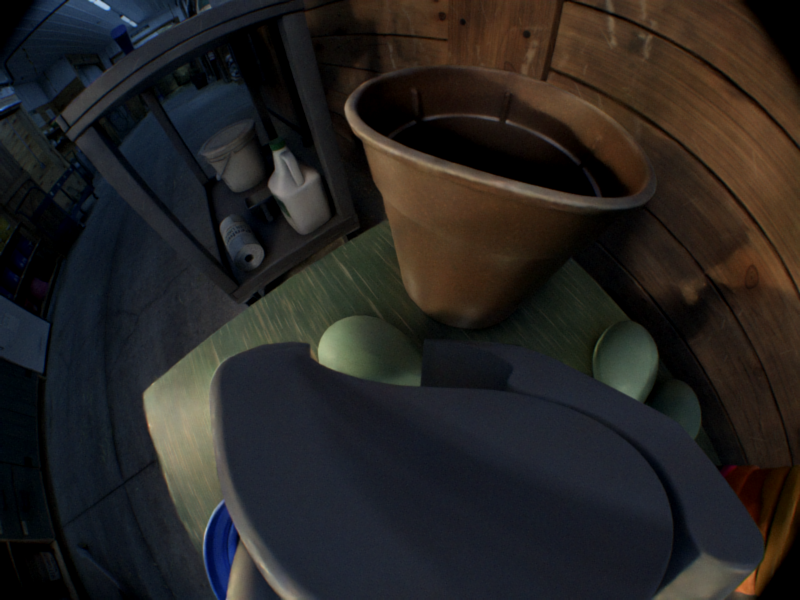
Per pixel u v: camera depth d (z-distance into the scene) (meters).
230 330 0.228
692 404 0.100
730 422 0.196
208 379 0.206
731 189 0.122
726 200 0.137
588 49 0.189
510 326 0.206
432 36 0.384
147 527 0.488
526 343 0.198
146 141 2.739
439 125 0.163
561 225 0.072
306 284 0.243
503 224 0.079
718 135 0.104
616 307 0.202
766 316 0.112
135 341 0.870
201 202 1.270
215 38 0.202
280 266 0.698
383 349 0.150
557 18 0.180
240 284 0.701
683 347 0.302
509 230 0.081
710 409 0.250
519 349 0.071
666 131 0.176
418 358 0.162
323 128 0.465
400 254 0.168
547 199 0.059
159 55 0.165
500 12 0.230
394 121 0.143
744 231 0.125
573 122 0.117
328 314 0.226
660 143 0.196
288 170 0.590
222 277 0.587
